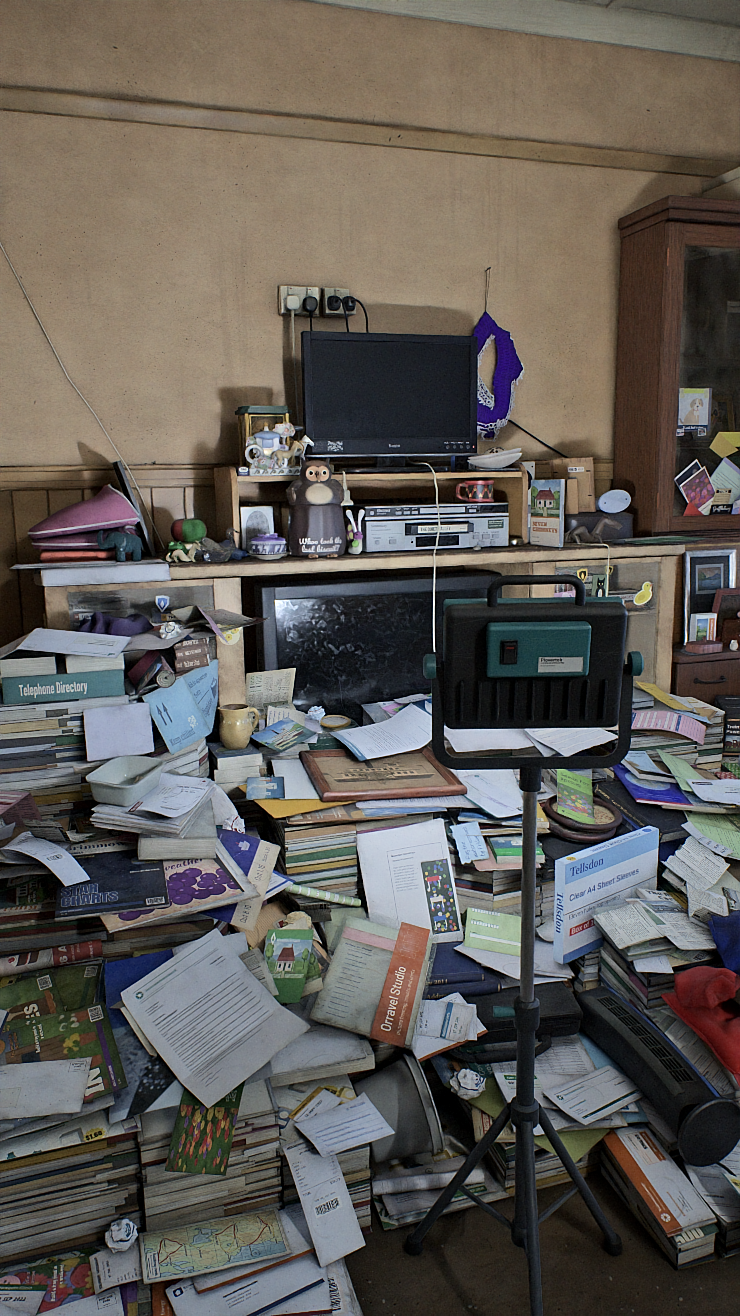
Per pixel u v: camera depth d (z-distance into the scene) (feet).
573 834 7.405
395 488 9.550
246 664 9.601
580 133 9.817
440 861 7.191
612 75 9.813
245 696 8.014
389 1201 5.564
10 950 6.044
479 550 8.463
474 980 6.543
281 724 7.870
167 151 8.620
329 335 8.469
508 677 4.243
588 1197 5.065
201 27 8.525
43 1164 4.812
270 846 6.914
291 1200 5.222
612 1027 6.251
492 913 6.971
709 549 10.223
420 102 9.250
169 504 9.149
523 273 9.896
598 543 9.053
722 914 6.768
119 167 8.520
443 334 9.743
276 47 8.751
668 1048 5.995
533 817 4.421
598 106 9.826
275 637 8.409
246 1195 5.117
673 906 6.846
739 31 9.951
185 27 8.484
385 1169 5.854
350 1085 5.636
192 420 9.114
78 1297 4.619
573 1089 5.883
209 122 8.659
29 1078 5.034
